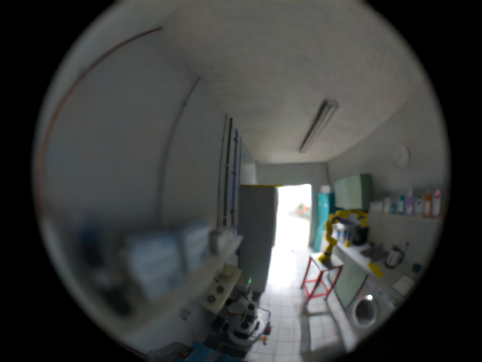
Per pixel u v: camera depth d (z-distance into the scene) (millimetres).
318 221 1846
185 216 433
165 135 343
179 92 372
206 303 203
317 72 341
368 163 748
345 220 1122
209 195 655
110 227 102
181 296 104
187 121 463
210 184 675
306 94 560
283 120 953
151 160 287
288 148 1671
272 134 1268
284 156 2109
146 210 248
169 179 369
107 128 107
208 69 429
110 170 135
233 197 1008
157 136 305
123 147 176
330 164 2019
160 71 224
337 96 450
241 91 638
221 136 849
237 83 562
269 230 1021
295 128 1062
